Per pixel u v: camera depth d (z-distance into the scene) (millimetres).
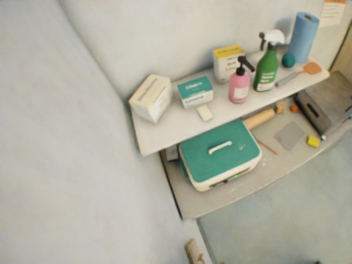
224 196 896
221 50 589
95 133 360
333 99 865
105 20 435
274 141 995
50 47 261
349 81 962
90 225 211
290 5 559
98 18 421
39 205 140
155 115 611
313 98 902
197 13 517
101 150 358
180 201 929
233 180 932
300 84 612
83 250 169
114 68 590
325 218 1280
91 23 424
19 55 168
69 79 315
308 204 1417
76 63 370
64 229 159
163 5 460
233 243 1417
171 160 1044
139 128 650
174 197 1000
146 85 606
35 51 210
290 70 660
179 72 719
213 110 627
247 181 911
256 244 1359
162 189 787
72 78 329
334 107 836
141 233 361
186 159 838
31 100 184
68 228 167
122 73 621
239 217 1539
